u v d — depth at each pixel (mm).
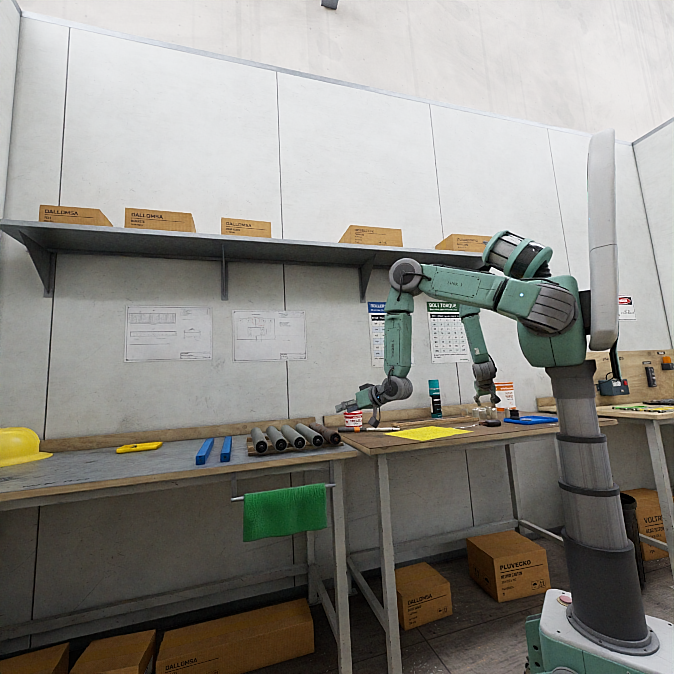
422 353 2153
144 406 1667
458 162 2476
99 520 1548
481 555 1720
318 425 1495
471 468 2129
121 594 1530
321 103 2219
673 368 2333
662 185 2880
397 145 2343
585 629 892
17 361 1550
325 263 2053
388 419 1995
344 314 2042
